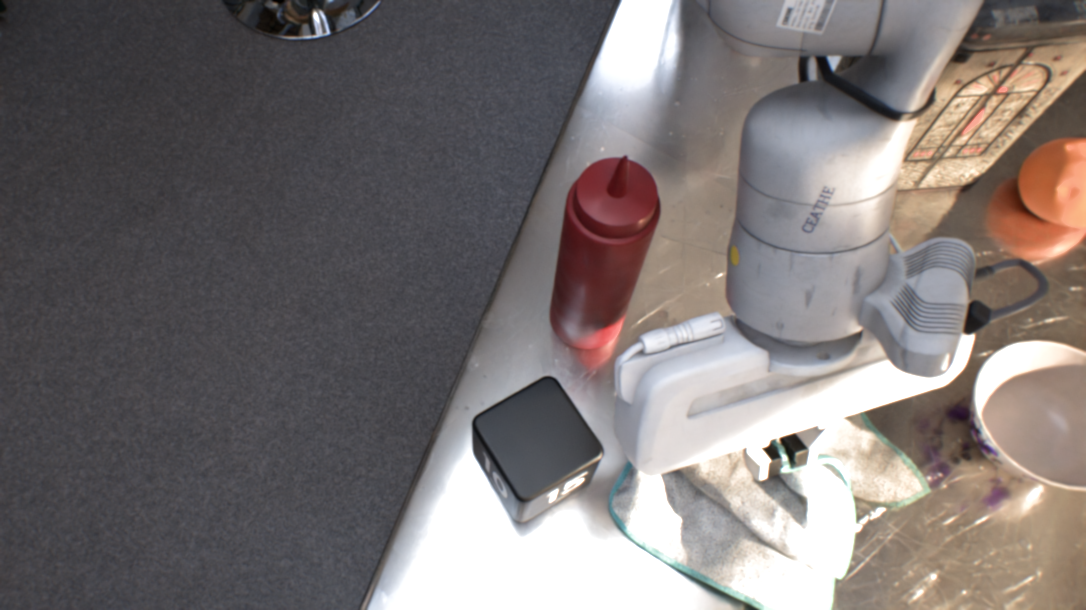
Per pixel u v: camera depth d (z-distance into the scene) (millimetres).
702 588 581
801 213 400
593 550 593
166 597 1425
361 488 1489
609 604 578
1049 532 590
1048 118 726
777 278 426
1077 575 578
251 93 1846
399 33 1902
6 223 1731
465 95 1828
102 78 1874
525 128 1788
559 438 559
